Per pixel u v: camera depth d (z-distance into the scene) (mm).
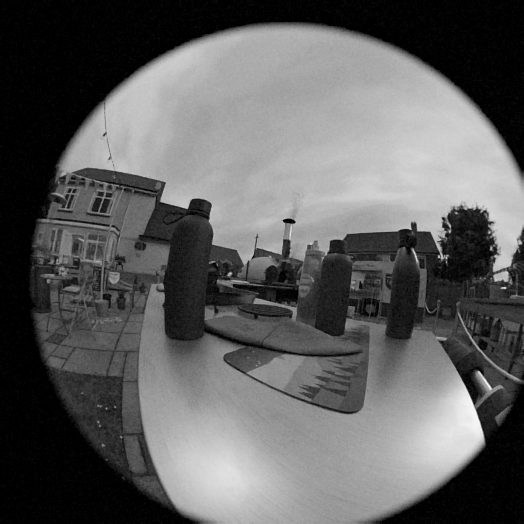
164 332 198
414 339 279
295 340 259
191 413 72
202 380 118
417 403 82
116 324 1416
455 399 60
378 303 5608
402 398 97
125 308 2209
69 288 670
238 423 76
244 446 56
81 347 508
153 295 459
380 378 144
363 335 325
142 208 5329
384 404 96
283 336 277
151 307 308
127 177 4739
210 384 115
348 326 411
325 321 320
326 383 140
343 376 154
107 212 3719
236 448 53
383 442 53
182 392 91
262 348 222
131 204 4764
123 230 4715
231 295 569
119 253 4727
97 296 2085
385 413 83
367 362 187
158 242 6383
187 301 197
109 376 534
